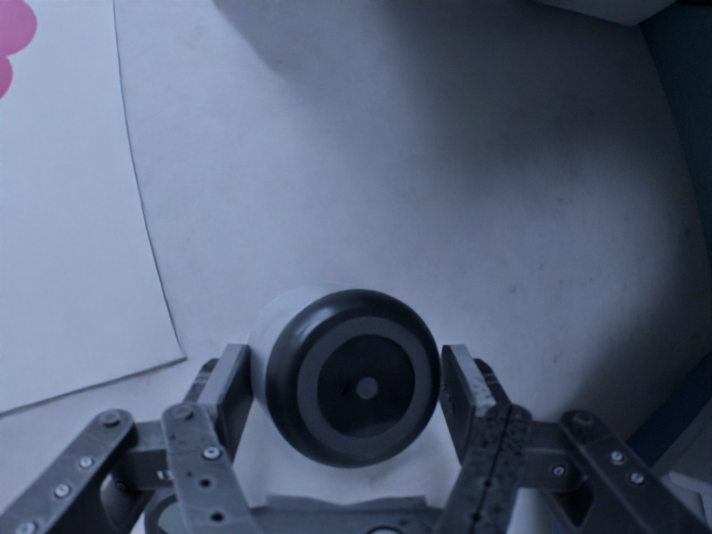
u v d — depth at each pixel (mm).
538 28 281
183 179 172
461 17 247
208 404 102
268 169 187
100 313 150
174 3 175
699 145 358
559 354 249
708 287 363
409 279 210
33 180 142
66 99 149
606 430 86
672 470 170
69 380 141
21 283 137
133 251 158
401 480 198
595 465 75
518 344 235
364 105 210
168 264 166
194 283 170
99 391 149
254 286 180
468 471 73
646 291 301
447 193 225
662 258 318
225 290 175
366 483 190
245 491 168
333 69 206
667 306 316
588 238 271
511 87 256
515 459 75
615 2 271
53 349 140
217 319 172
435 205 221
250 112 186
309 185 194
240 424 121
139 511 86
